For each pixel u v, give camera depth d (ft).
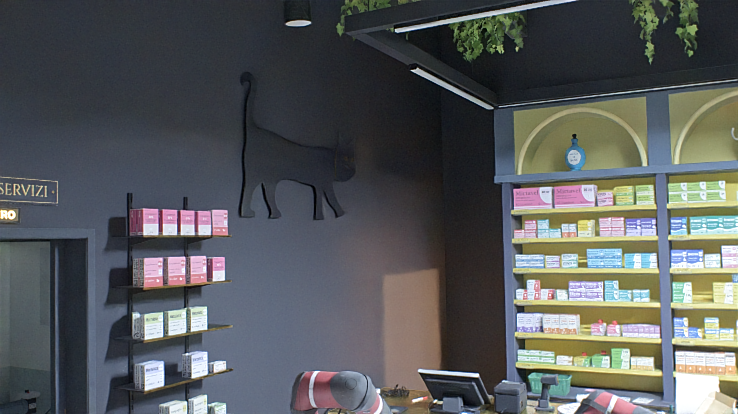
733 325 15.430
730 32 15.725
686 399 11.006
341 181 17.171
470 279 22.756
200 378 11.488
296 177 15.397
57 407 10.484
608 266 16.001
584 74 17.321
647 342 16.309
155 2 11.943
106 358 10.710
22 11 9.651
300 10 10.005
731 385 15.404
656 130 15.434
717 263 14.885
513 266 17.092
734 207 14.697
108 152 10.917
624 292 15.976
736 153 15.522
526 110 17.019
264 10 14.762
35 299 16.334
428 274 21.936
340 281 17.106
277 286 14.775
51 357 10.541
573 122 17.342
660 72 16.443
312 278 15.995
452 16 9.972
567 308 17.256
